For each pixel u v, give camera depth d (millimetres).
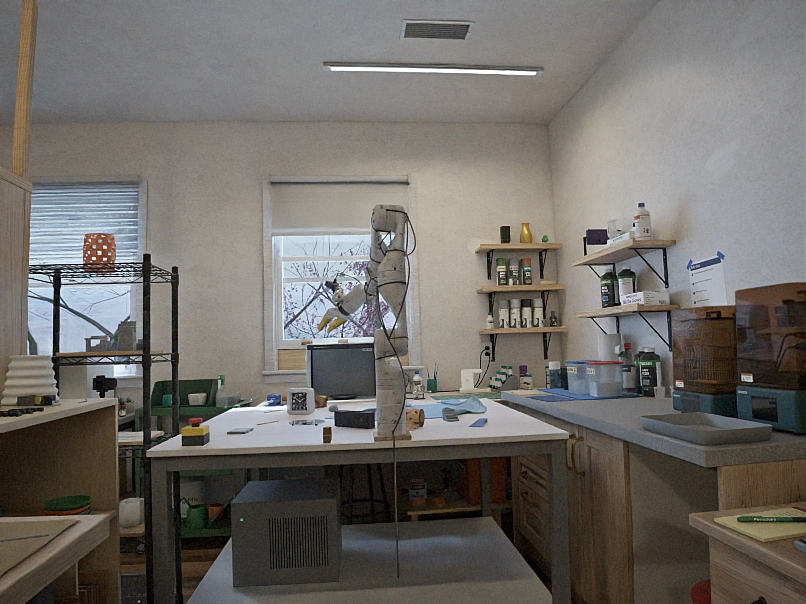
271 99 3294
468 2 2396
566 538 1700
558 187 3658
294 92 3214
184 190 3508
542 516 2438
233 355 3459
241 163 3560
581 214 3310
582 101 3238
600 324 3094
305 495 2108
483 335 3636
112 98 3172
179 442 1746
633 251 2519
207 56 2766
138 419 2976
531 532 2576
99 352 1904
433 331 3603
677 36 2276
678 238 2332
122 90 3081
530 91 3296
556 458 1717
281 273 3560
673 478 1697
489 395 3175
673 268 2375
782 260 1754
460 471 3213
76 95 3106
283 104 3370
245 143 3573
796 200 1687
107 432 1574
